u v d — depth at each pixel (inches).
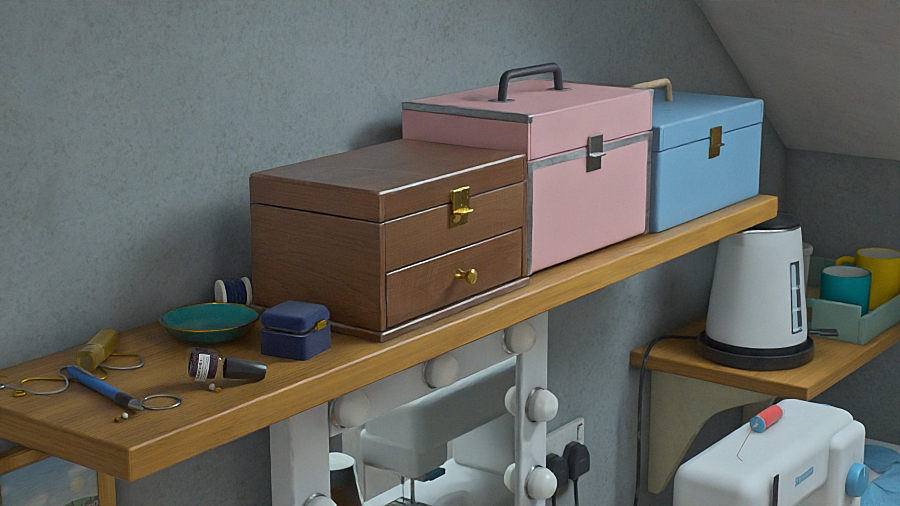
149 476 61.04
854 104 97.83
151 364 54.64
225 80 61.28
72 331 56.68
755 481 72.60
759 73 98.80
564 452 87.09
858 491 80.24
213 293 62.51
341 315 58.21
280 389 51.97
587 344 88.45
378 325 57.19
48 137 54.45
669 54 91.43
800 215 107.98
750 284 88.58
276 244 59.49
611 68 86.08
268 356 55.54
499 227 62.93
